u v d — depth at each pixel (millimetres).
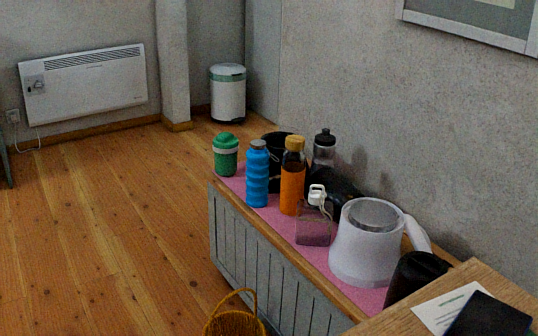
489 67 971
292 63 1648
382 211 1115
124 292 1642
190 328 1502
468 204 1116
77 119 2798
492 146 1015
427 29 1098
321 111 1569
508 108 954
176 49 2721
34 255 1800
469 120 1057
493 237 1065
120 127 2971
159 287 1676
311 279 1110
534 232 958
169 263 1803
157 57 2919
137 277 1720
